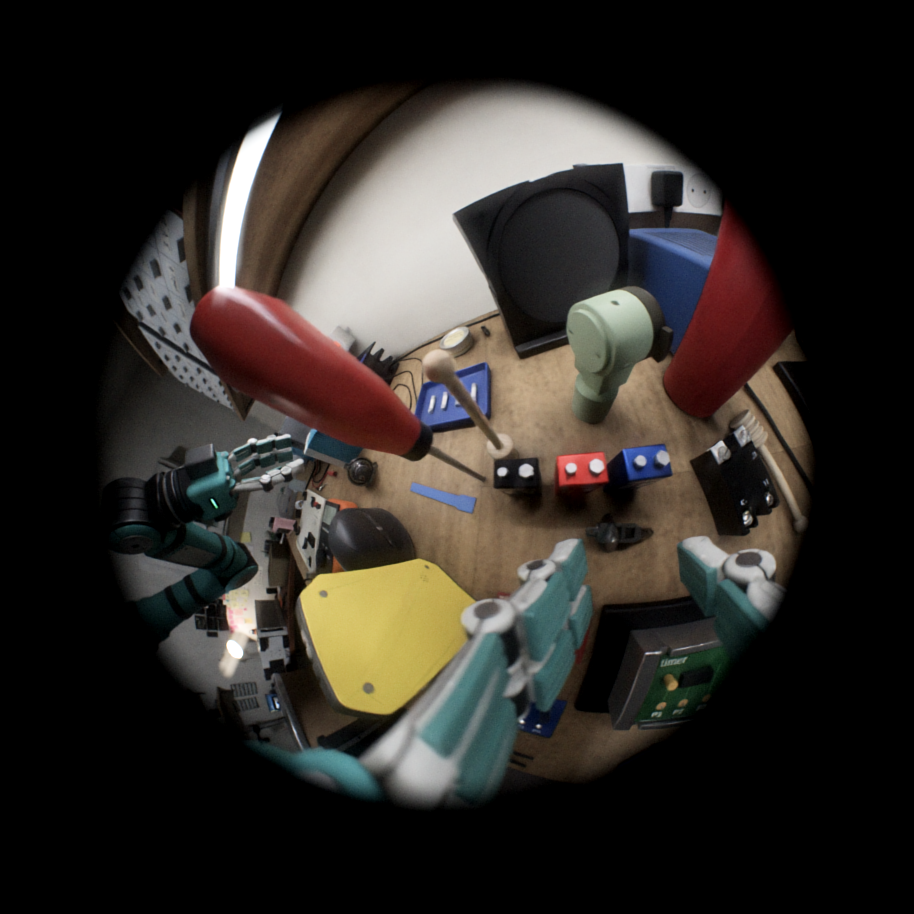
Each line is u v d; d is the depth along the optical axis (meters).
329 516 0.202
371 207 0.093
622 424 0.092
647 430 0.079
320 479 0.358
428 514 0.156
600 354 0.053
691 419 0.056
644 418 0.082
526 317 0.133
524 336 0.153
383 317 0.272
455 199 0.091
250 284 0.093
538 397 0.142
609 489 0.077
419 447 0.064
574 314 0.056
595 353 0.056
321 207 0.072
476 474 0.121
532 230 0.063
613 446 0.092
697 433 0.052
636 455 0.054
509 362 0.176
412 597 0.079
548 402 0.134
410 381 0.279
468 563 0.117
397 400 0.053
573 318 0.058
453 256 0.167
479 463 0.149
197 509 0.056
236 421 0.762
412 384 0.271
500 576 0.101
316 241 0.117
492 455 0.118
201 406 0.492
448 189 0.079
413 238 0.142
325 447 0.235
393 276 0.197
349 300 0.230
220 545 0.105
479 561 0.114
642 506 0.067
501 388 0.168
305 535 0.293
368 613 0.054
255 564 0.183
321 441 0.226
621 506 0.076
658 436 0.073
